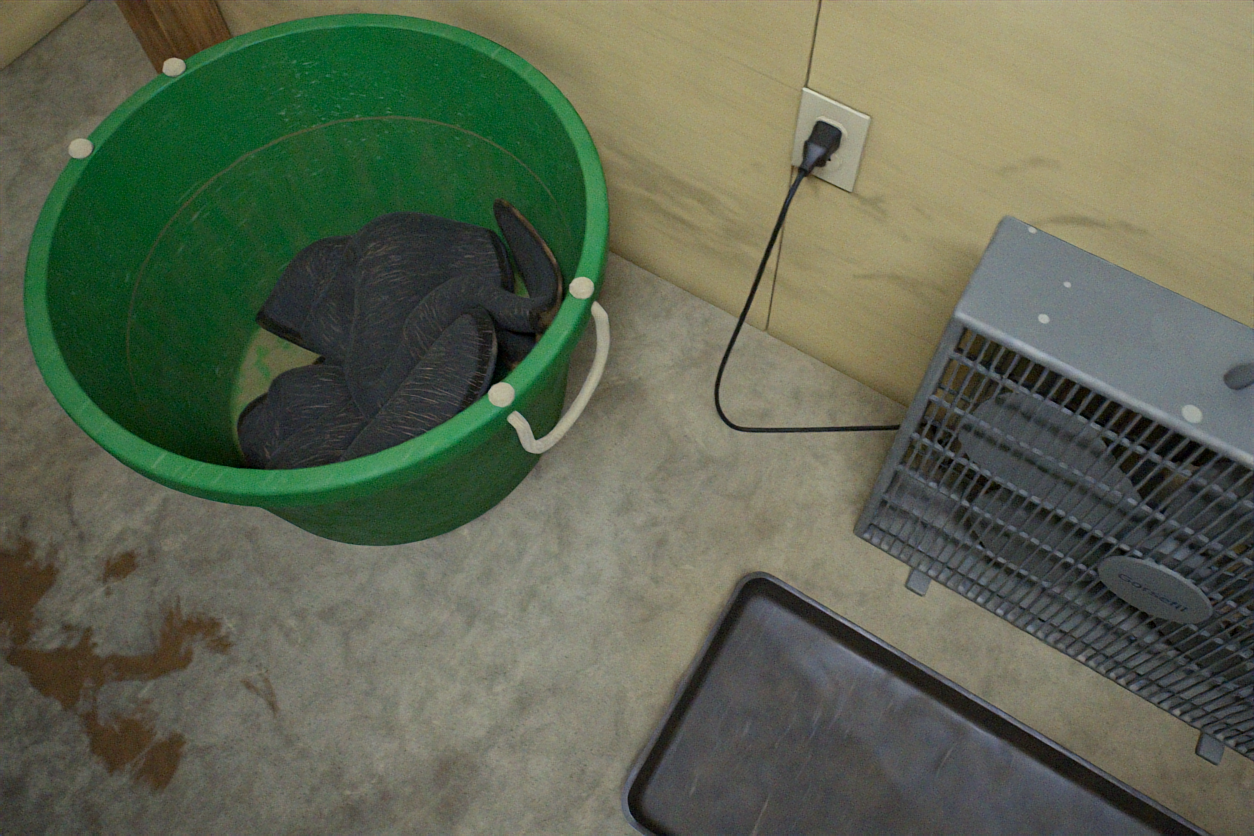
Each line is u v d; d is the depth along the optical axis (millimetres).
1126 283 826
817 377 1365
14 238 1443
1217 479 787
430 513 1138
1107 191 892
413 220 1310
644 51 1083
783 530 1258
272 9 1450
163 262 1186
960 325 815
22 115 1555
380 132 1290
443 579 1218
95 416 921
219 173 1222
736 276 1325
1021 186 942
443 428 924
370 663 1168
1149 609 988
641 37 1069
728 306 1395
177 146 1162
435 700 1150
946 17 845
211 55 1142
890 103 951
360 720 1137
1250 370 760
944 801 1108
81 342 1011
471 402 1114
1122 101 815
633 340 1386
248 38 1156
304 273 1349
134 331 1126
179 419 1151
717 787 1110
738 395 1349
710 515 1266
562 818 1093
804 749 1131
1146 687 1128
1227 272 889
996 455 989
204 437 1195
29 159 1513
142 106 1106
